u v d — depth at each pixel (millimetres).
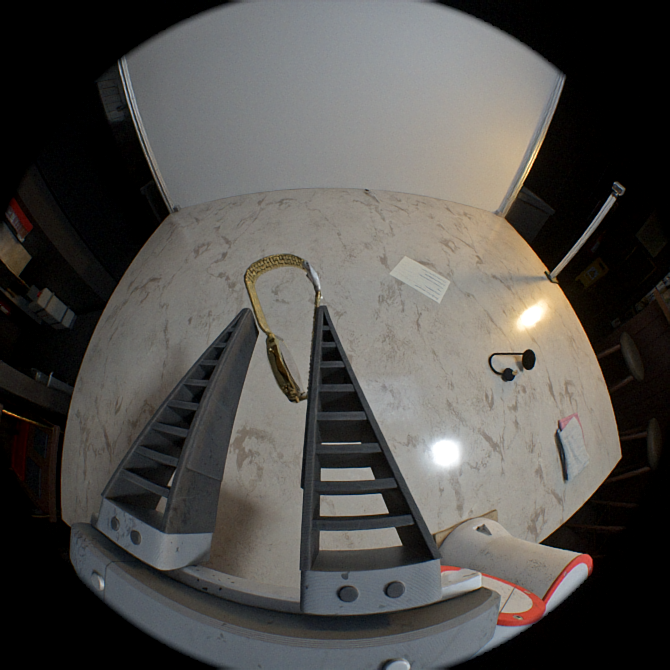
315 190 771
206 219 665
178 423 68
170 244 591
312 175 731
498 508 239
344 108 483
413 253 562
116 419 294
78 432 254
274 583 185
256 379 367
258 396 351
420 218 682
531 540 182
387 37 217
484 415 336
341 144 615
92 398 305
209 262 528
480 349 410
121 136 839
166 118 370
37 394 258
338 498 271
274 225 618
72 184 604
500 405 344
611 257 1254
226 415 76
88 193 820
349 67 337
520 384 366
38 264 620
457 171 675
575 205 1095
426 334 425
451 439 317
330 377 81
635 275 879
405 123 522
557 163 811
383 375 378
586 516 486
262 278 492
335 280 492
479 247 621
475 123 457
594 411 307
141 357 373
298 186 771
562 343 427
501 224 771
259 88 381
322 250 550
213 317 432
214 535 220
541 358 400
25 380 212
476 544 170
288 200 717
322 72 353
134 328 412
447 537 219
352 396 71
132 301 458
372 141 602
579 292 1766
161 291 474
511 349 411
